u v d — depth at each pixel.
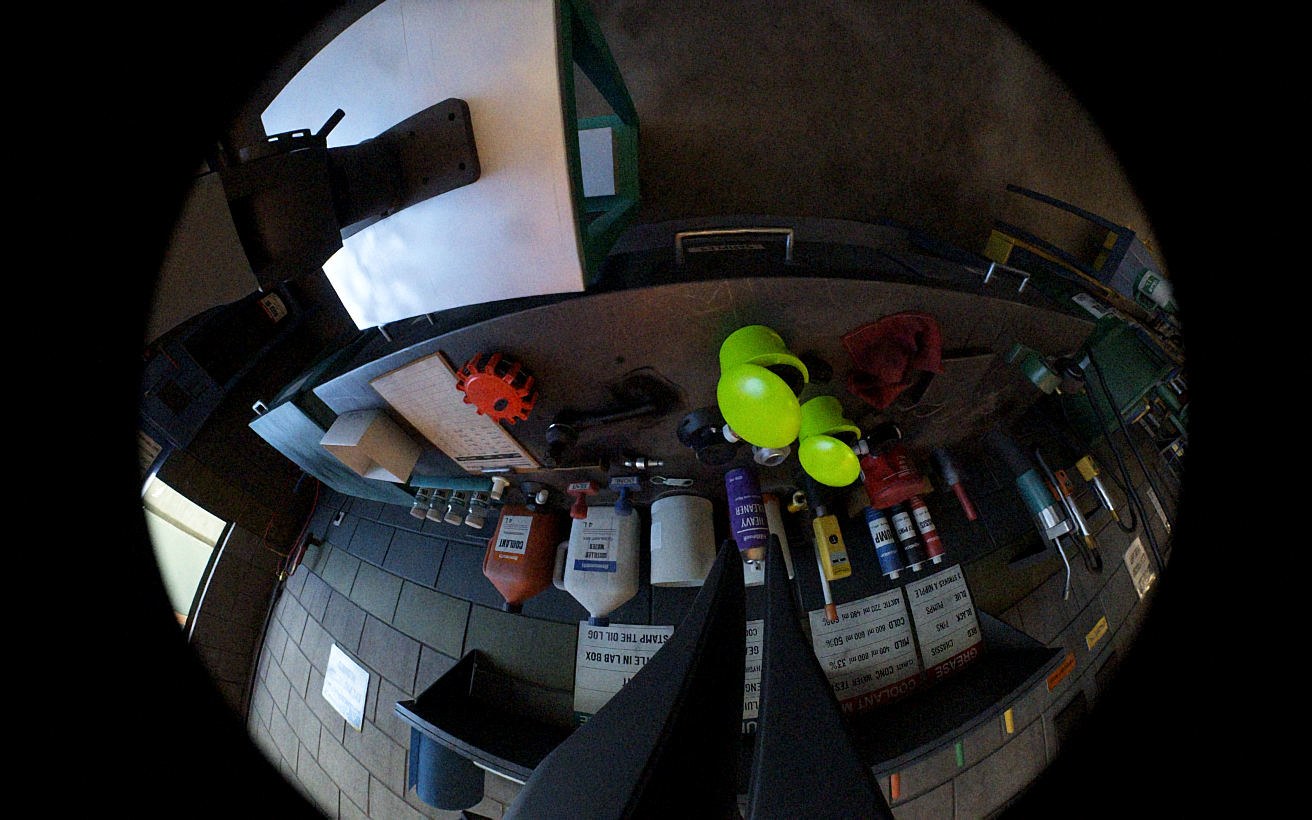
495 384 0.280
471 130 0.106
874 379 0.272
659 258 0.323
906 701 0.292
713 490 0.567
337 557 0.696
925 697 0.269
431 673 0.450
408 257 0.173
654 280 0.239
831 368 0.276
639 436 0.411
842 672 0.406
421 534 0.795
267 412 0.323
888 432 0.355
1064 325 0.172
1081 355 0.348
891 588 0.512
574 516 0.487
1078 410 0.389
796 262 0.273
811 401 0.343
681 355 0.294
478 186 0.142
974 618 0.359
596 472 0.503
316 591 0.558
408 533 0.795
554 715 0.414
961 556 0.491
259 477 0.601
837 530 0.398
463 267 0.193
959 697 0.201
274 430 0.388
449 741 0.217
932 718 0.191
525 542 0.578
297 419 0.337
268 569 0.513
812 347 0.280
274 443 0.467
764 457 0.410
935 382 0.282
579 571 0.527
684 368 0.309
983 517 0.535
